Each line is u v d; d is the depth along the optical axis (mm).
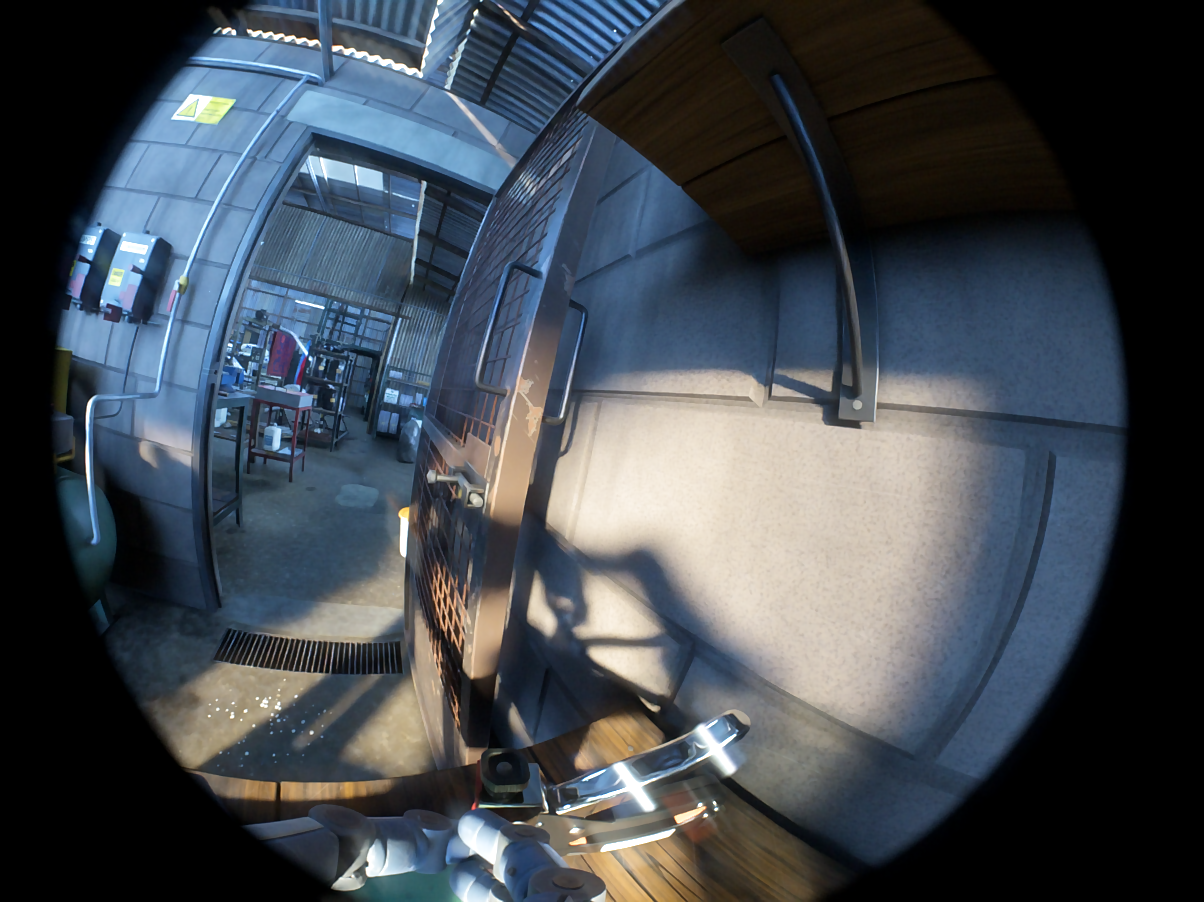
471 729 292
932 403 123
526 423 318
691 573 256
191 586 471
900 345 144
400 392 5540
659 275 377
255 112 407
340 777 306
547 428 553
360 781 83
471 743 291
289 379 5666
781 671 159
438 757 484
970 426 102
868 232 162
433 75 2443
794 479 201
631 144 163
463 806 95
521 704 446
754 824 86
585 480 434
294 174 670
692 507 275
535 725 399
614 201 528
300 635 711
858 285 166
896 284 146
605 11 727
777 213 187
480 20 786
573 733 186
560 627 400
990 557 74
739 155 149
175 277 408
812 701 130
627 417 380
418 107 809
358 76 605
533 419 322
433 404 1038
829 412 190
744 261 268
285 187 626
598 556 369
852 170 117
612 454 389
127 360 306
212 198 427
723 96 107
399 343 5427
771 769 123
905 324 141
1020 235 59
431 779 108
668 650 248
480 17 767
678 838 85
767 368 241
